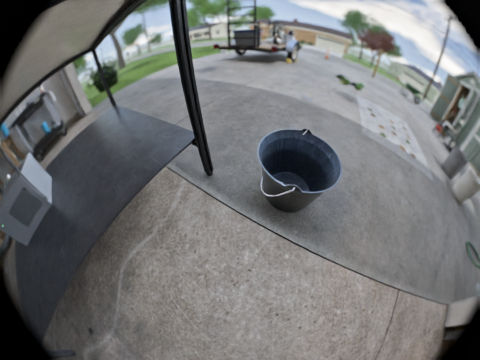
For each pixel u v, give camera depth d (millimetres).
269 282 467
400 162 872
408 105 2402
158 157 520
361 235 554
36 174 293
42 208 293
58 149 1045
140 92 1747
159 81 2004
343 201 668
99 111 1551
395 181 748
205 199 676
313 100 1393
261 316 390
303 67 2590
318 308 392
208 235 575
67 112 1320
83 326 209
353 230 573
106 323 273
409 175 786
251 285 462
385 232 547
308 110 1229
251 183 733
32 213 231
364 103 1585
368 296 382
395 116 1525
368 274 441
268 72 2038
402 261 437
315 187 648
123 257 479
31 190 225
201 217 622
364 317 329
